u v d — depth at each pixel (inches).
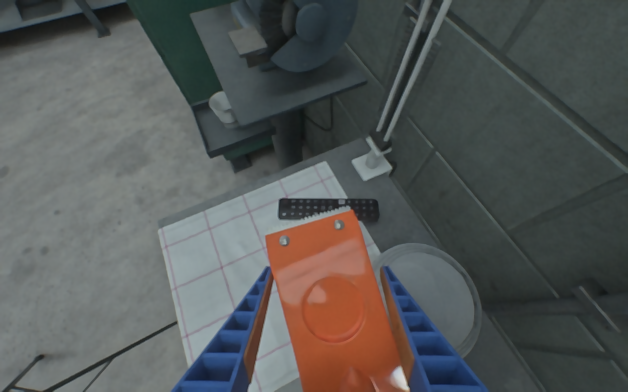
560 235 13.99
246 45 15.17
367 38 22.63
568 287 14.77
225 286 15.84
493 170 16.23
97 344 41.98
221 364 4.14
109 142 59.95
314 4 14.57
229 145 26.13
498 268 19.26
